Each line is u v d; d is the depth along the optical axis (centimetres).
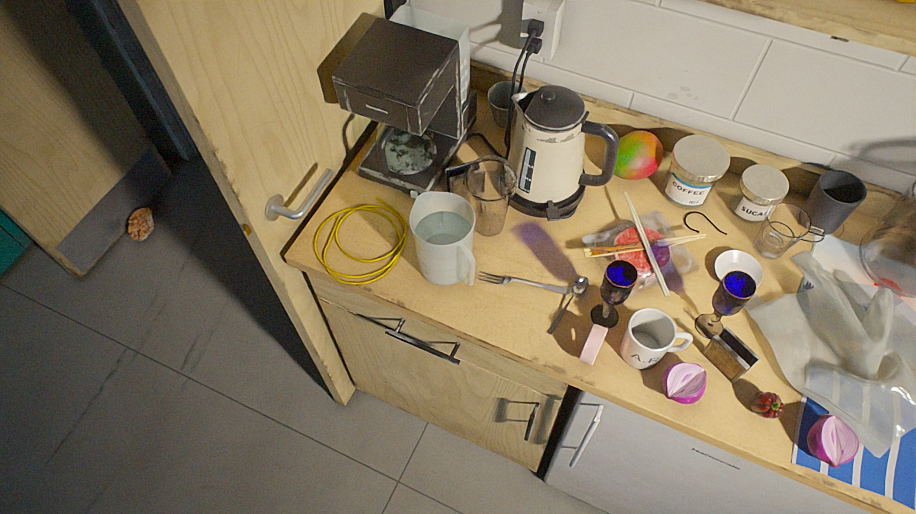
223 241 236.4
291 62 108.5
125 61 215.4
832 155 123.5
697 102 127.5
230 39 92.7
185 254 233.7
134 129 225.0
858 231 126.9
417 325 132.2
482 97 148.1
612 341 115.2
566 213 130.3
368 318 142.6
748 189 121.9
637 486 149.7
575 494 179.4
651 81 128.3
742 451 105.1
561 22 126.0
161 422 200.6
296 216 118.1
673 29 117.1
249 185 110.3
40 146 193.7
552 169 120.2
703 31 114.8
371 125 145.7
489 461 192.7
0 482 191.7
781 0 84.2
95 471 192.9
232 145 102.0
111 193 225.8
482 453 193.9
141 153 232.1
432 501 186.8
